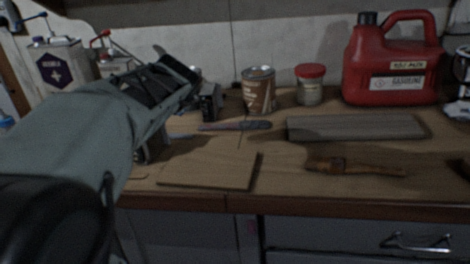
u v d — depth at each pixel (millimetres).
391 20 889
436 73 890
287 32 1071
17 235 144
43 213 157
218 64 1169
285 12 1039
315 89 993
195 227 809
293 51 1101
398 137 811
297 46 1090
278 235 769
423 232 692
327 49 1080
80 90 292
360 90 949
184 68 543
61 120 246
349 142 824
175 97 420
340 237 740
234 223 779
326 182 702
